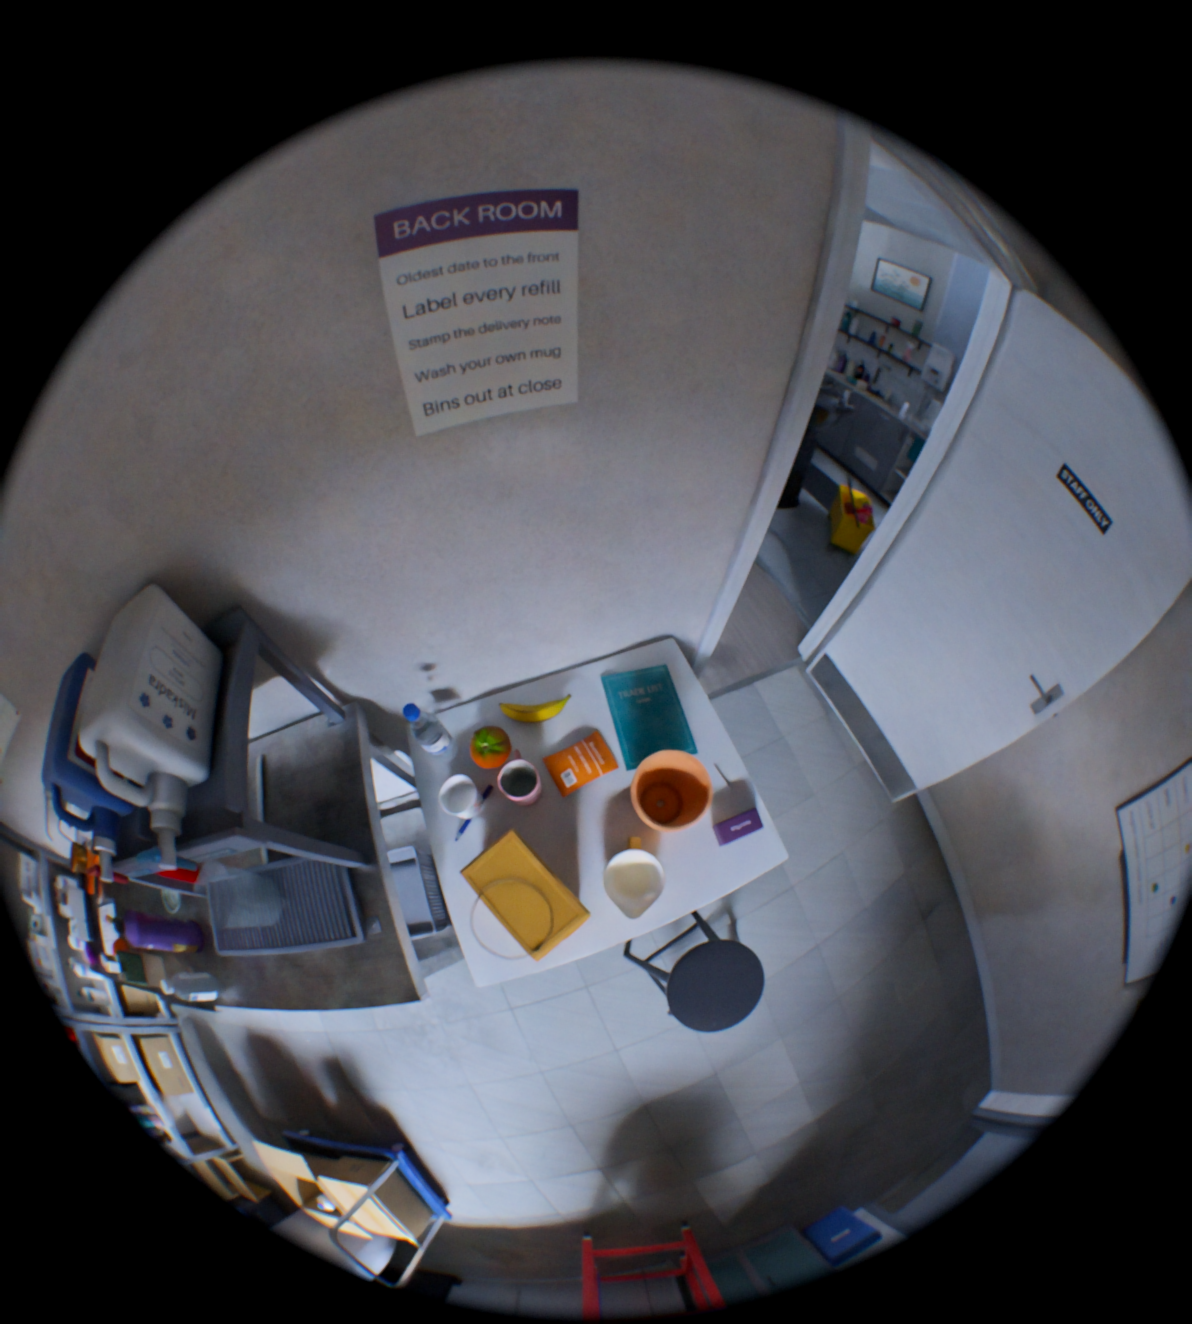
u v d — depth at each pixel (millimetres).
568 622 819
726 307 326
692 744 860
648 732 872
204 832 291
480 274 228
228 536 334
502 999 1128
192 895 463
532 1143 777
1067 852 601
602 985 1173
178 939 342
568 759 819
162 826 231
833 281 267
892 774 1461
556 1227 444
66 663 206
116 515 178
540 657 889
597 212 187
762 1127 778
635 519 637
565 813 788
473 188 127
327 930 484
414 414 347
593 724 888
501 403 380
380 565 511
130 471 160
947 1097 557
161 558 278
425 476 427
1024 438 426
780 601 2083
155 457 179
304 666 595
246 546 363
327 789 628
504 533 563
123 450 131
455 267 210
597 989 1165
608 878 707
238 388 200
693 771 726
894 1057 849
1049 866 688
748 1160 672
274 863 525
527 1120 844
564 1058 1013
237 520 326
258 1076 665
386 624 614
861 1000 1054
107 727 164
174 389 138
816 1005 1076
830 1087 840
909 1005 986
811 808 1509
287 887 508
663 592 852
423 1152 669
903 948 1146
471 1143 745
